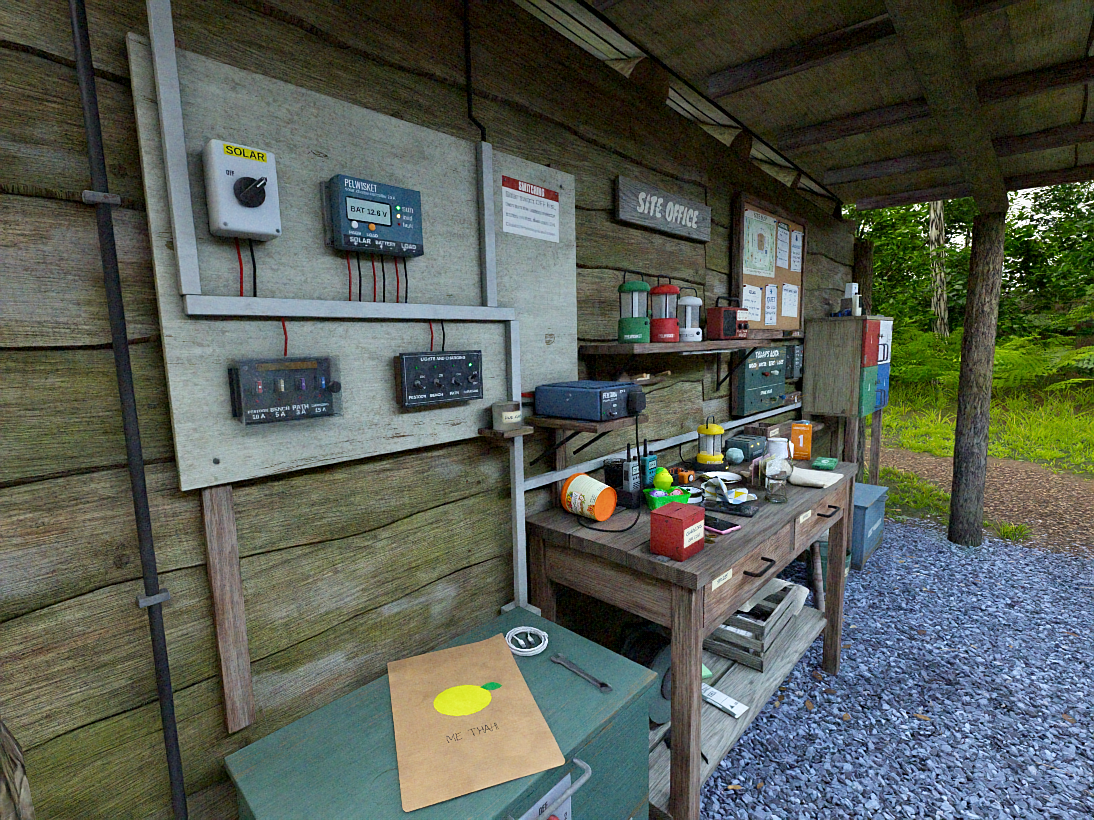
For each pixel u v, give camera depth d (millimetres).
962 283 12216
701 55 1829
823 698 1861
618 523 1345
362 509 1089
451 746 870
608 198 1600
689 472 1701
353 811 756
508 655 1113
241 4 873
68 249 742
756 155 2987
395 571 1158
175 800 852
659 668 1389
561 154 1447
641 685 1016
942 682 1945
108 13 752
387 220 981
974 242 3008
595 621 1711
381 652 1150
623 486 1480
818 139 2314
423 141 1081
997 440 6162
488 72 1241
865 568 2887
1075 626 2281
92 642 793
